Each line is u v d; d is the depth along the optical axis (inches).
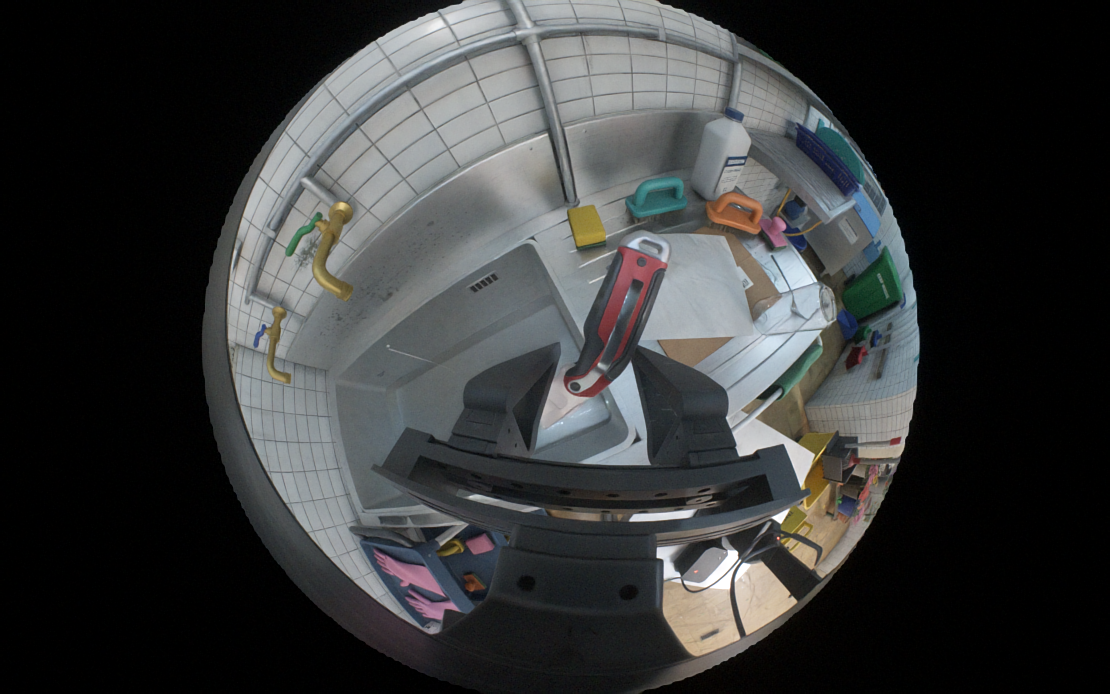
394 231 13.02
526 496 2.80
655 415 3.94
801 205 25.22
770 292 12.80
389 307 19.72
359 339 20.53
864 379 15.43
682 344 13.51
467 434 2.69
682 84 7.88
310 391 17.58
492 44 3.33
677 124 12.04
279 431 9.99
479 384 3.12
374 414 25.15
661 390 3.35
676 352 13.47
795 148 9.92
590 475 2.20
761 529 7.70
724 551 10.04
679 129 12.62
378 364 23.35
